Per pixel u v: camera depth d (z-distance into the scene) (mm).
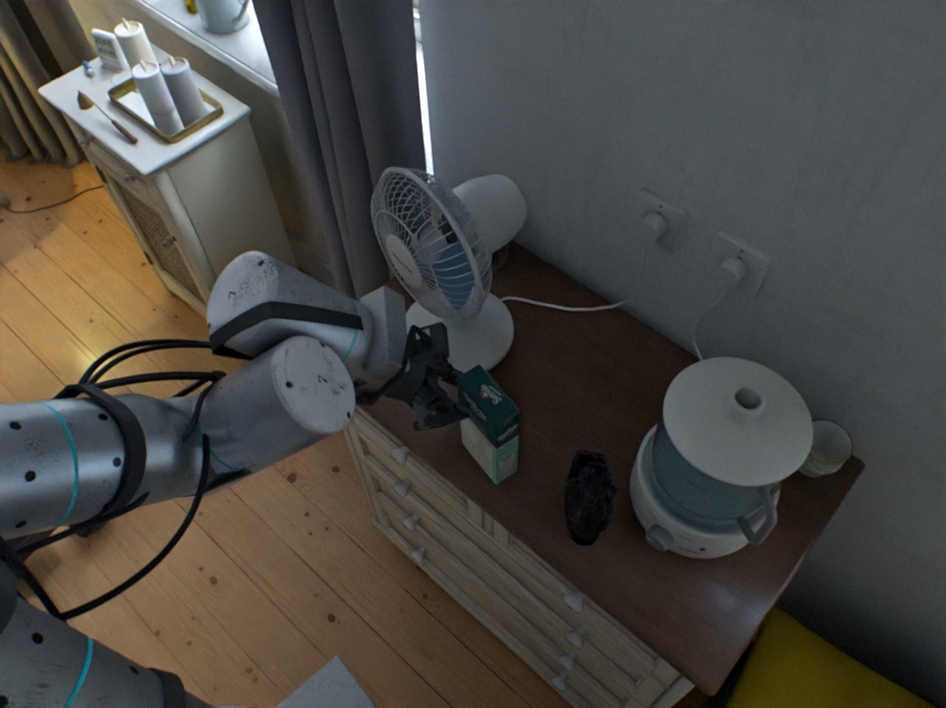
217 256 1896
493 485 1073
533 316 1243
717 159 948
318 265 2292
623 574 997
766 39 801
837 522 1264
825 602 1455
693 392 864
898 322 919
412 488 1390
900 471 1083
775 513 817
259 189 1879
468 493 1072
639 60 932
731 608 970
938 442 999
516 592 1330
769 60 814
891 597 1296
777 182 908
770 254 988
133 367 2217
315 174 1344
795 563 1002
